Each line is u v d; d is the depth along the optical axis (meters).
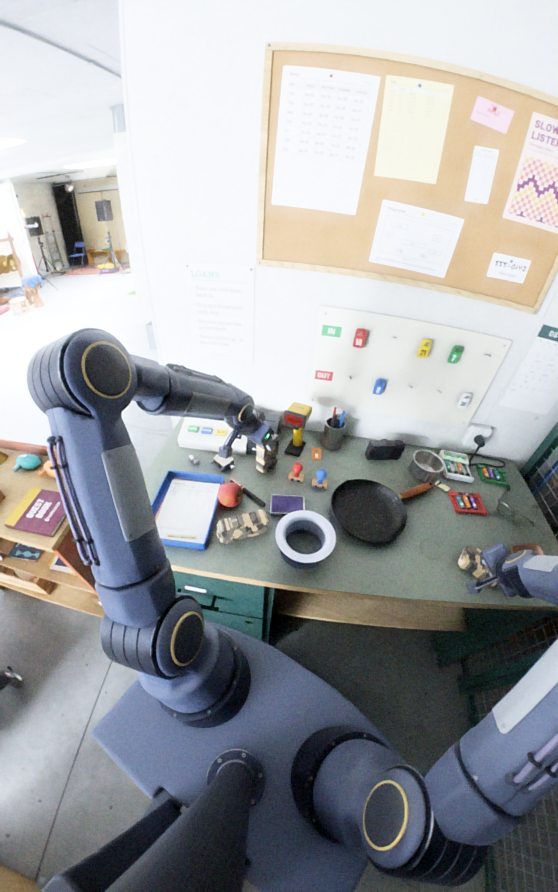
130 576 0.309
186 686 0.363
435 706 1.172
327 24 0.383
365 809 0.249
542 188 0.522
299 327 0.873
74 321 4.357
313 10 0.366
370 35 0.390
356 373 0.941
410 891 0.665
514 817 0.178
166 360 0.999
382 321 0.817
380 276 0.733
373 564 0.742
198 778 0.357
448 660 1.236
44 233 6.951
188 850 0.085
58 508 0.806
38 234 6.307
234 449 0.988
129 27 0.387
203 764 0.372
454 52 0.385
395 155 0.543
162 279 0.810
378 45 0.401
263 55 0.436
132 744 0.378
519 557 0.468
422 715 1.146
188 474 0.891
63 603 1.269
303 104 0.494
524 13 0.298
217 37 0.411
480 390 0.917
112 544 0.298
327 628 1.429
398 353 0.876
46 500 0.821
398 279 0.731
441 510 0.889
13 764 0.836
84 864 0.132
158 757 0.370
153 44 0.417
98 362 0.265
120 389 0.291
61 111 1.822
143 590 0.316
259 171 0.596
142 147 0.575
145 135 0.556
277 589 1.250
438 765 0.237
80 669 1.166
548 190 0.522
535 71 0.371
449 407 0.978
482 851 0.187
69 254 7.918
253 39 0.413
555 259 0.621
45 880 0.576
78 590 1.327
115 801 0.830
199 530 0.769
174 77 0.469
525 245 0.618
